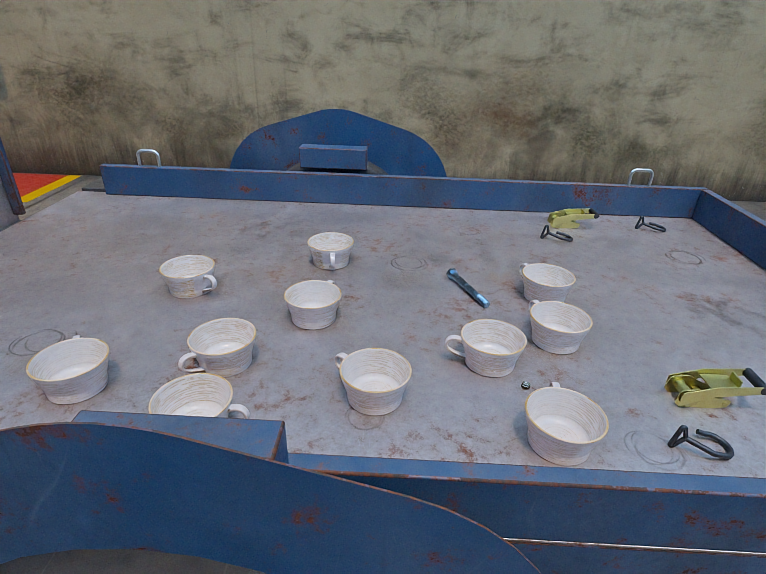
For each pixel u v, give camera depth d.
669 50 2.568
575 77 2.649
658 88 2.657
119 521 0.377
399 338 0.873
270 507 0.362
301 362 0.805
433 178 1.444
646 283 1.087
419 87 2.707
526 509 0.516
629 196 1.442
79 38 2.663
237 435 0.450
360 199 1.481
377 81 2.701
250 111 2.807
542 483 0.498
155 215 1.367
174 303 0.957
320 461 0.514
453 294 1.019
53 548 0.398
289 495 0.355
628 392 0.762
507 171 2.907
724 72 2.606
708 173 2.862
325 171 1.518
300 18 2.571
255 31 2.610
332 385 0.757
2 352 0.806
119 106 2.825
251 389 0.744
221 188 1.484
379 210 1.453
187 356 0.732
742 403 0.747
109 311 0.925
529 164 2.882
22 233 1.233
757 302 1.025
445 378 0.779
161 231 1.268
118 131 2.893
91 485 0.359
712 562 0.544
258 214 1.396
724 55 2.568
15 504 0.373
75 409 0.696
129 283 1.022
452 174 2.929
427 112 2.768
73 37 2.662
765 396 0.763
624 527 0.522
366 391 0.667
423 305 0.977
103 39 2.660
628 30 2.533
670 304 1.008
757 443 0.675
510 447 0.657
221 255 1.153
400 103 2.751
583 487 0.497
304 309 0.855
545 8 2.502
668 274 1.130
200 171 1.461
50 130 2.908
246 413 0.642
